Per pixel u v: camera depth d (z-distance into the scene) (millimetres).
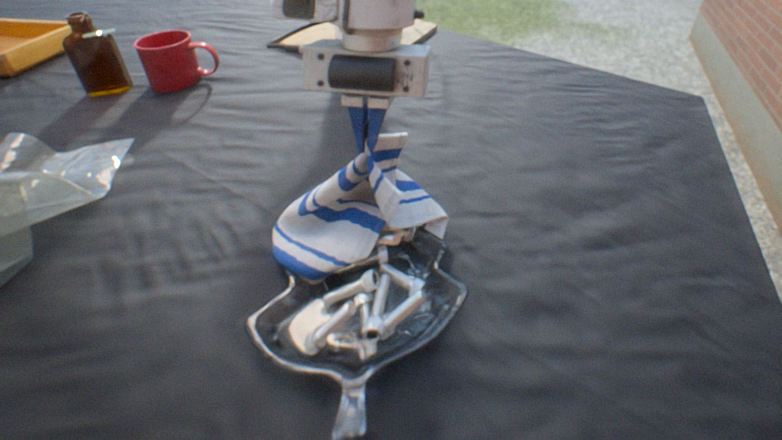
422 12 341
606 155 595
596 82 813
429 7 3430
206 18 940
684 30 3465
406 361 324
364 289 347
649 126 678
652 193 529
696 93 2383
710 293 403
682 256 441
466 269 403
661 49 2999
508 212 477
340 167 522
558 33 3120
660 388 322
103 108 592
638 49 2957
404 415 292
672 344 354
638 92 789
